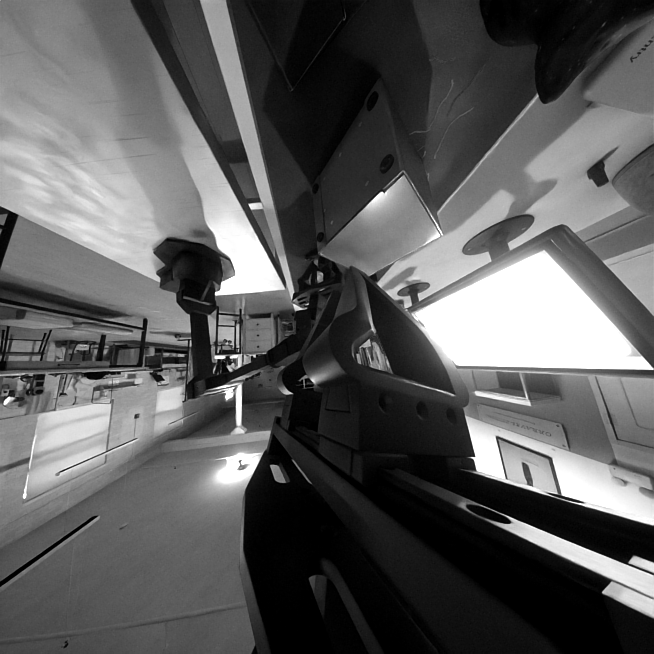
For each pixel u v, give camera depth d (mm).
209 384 345
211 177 284
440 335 414
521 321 254
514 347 285
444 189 241
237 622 1767
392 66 131
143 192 296
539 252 196
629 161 215
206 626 1747
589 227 1361
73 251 1134
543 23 83
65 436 3639
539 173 226
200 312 470
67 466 3620
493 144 189
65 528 3045
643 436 1319
